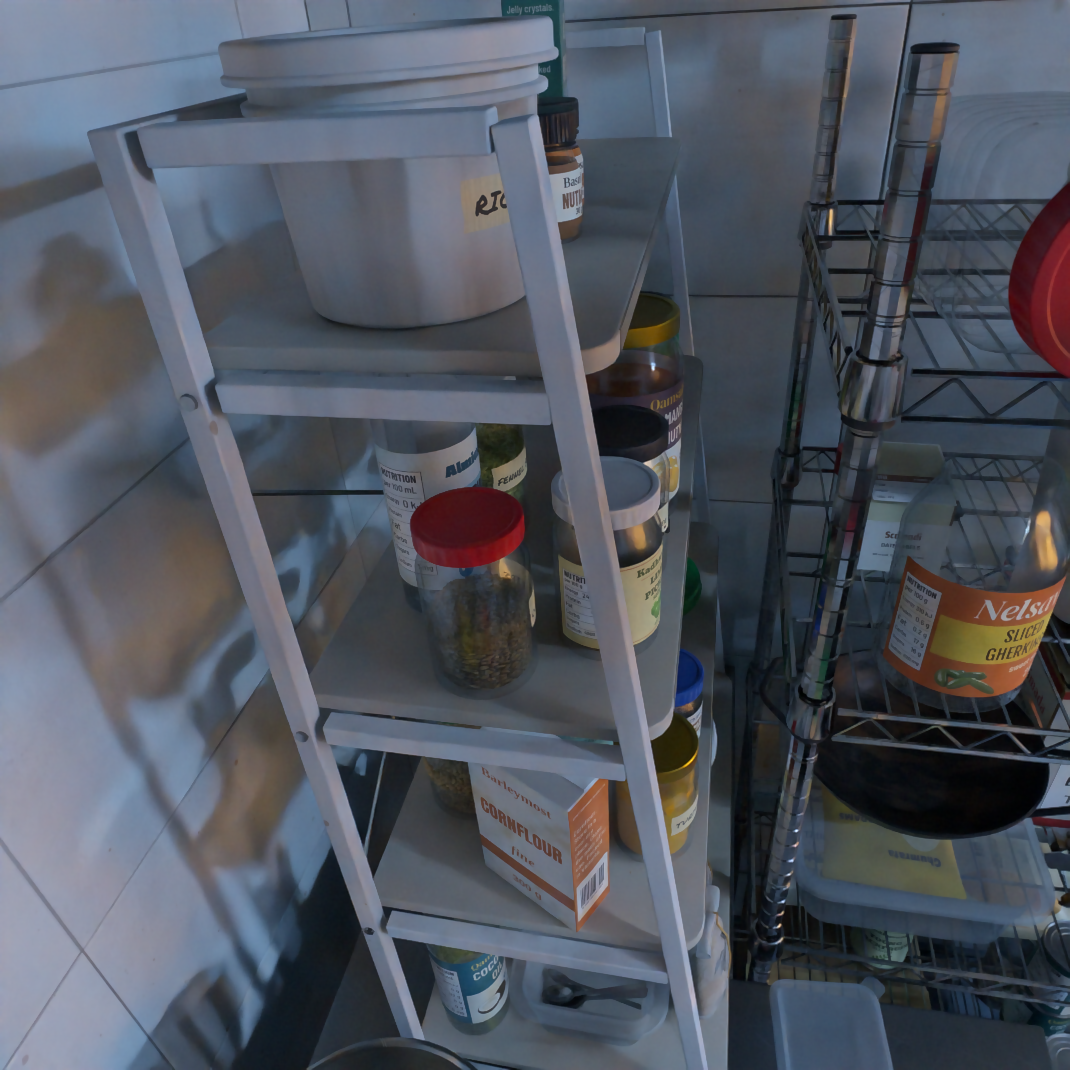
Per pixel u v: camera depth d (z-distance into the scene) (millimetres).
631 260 442
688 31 834
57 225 577
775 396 1045
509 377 561
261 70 306
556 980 796
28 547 571
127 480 667
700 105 871
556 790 526
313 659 1019
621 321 365
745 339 1009
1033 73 794
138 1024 723
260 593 434
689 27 831
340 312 374
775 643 1281
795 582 1206
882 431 531
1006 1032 827
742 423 1076
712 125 880
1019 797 845
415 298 360
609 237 485
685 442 742
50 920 611
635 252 455
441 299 362
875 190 884
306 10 908
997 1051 813
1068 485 712
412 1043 650
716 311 997
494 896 626
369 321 370
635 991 758
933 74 408
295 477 945
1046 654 909
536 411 337
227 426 388
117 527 659
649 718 468
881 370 495
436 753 483
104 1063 678
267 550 432
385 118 282
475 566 430
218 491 398
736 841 1479
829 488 1105
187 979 792
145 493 690
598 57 864
